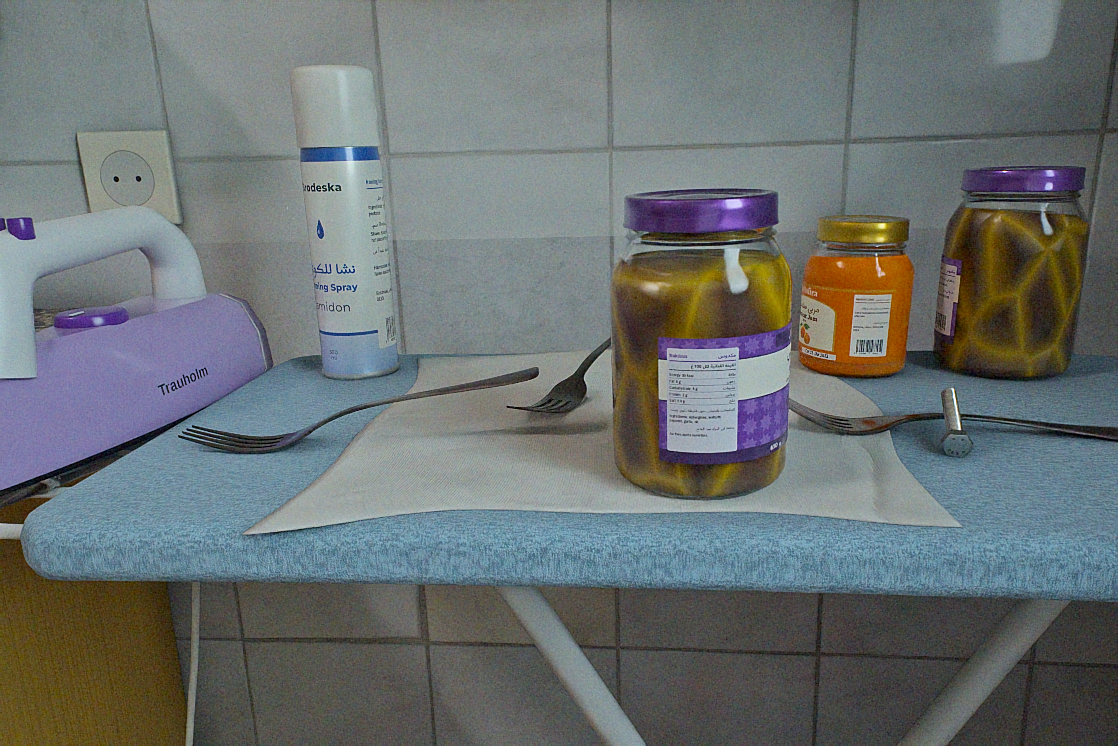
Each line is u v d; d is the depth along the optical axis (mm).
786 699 856
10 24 747
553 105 723
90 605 764
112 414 504
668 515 365
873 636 829
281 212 770
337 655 891
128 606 819
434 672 886
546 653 511
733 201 344
